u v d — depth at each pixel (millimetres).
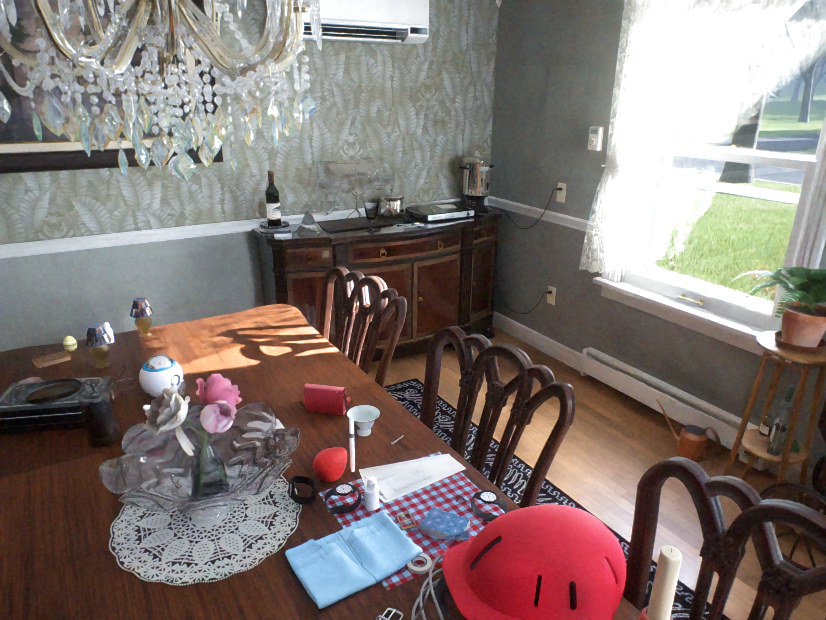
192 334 2219
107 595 1091
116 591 1100
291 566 1147
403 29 3327
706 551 1077
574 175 3485
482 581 953
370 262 3364
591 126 3315
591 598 939
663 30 2714
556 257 3730
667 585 806
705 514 1086
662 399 3130
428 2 3296
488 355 1621
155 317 3287
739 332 2714
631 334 3330
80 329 3110
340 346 2247
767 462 2732
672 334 3100
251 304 3550
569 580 928
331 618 1050
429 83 3698
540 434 3040
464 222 3600
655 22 2887
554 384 1419
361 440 1573
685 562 2233
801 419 2609
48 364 1963
